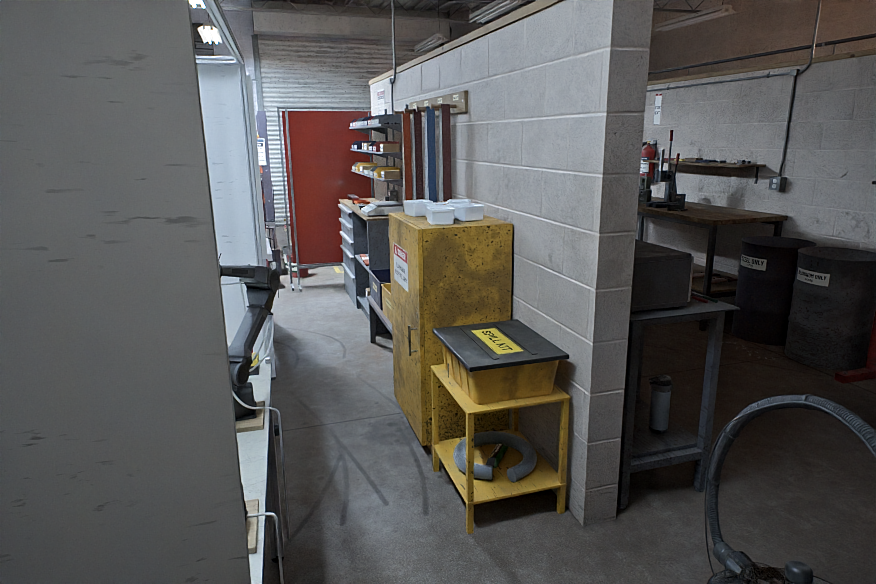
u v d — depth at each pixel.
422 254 2.622
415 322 2.771
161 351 0.720
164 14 0.640
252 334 1.617
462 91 3.196
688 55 9.779
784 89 4.581
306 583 2.072
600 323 2.154
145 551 0.774
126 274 0.687
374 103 5.538
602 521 2.380
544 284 2.496
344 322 4.955
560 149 2.273
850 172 4.136
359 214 4.708
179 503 0.771
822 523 2.374
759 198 4.882
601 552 2.210
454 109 3.345
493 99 2.853
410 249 2.745
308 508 2.484
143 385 0.722
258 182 3.471
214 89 1.807
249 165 1.859
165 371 0.727
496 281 2.764
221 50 9.448
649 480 2.664
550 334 2.483
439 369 2.588
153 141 0.665
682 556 2.189
